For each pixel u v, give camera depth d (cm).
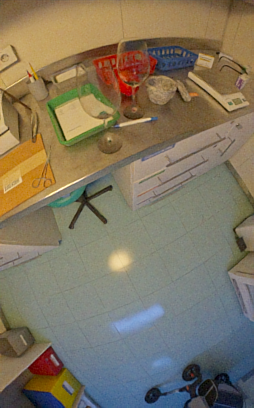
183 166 72.0
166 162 56.7
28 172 39.4
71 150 40.8
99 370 74.9
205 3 30.3
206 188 124.5
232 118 43.9
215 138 57.6
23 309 100.1
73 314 98.4
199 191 124.3
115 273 108.7
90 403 47.2
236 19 33.4
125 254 113.2
